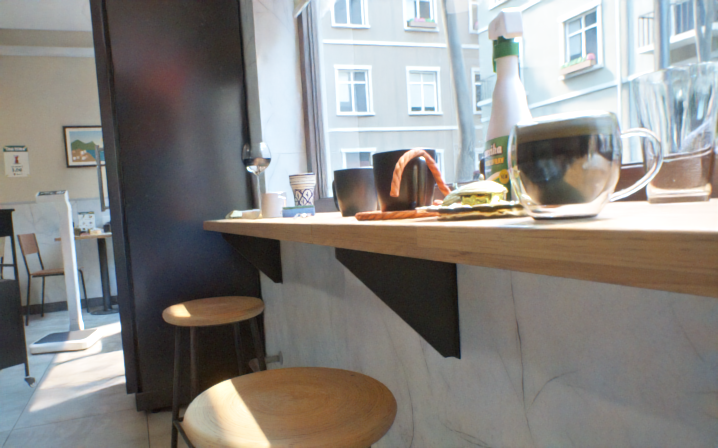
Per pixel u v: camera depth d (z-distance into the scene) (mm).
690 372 542
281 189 2167
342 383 805
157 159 2195
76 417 2291
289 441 616
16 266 2699
